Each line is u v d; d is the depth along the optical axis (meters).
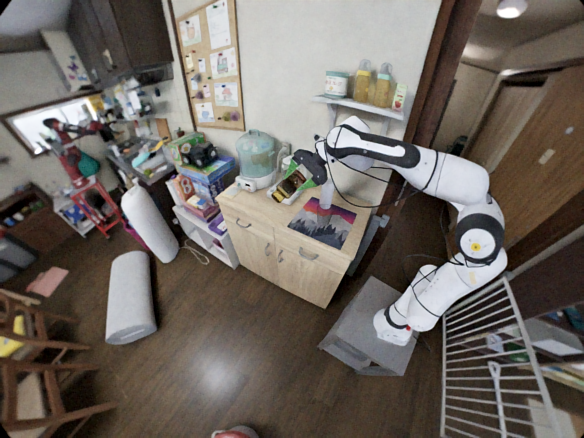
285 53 0.707
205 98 1.116
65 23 0.749
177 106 1.326
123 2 0.536
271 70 0.803
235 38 0.719
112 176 2.364
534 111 0.764
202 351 1.077
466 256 0.278
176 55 0.951
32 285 1.101
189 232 1.859
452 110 2.815
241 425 0.744
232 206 1.017
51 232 1.480
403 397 0.843
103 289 1.280
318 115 0.878
